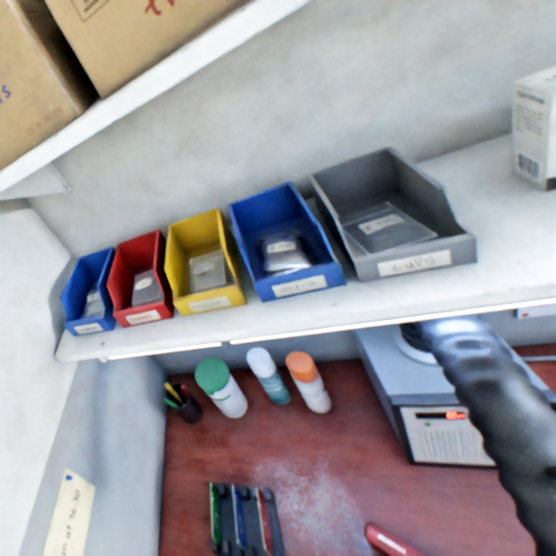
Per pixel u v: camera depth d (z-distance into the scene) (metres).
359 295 0.356
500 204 0.344
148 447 0.762
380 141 0.450
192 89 0.472
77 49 0.281
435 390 0.454
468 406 0.298
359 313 0.343
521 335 0.581
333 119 0.448
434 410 0.454
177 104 0.490
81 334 0.591
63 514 0.505
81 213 0.676
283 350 0.776
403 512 0.520
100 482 0.595
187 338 0.449
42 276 0.654
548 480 0.242
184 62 0.240
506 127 0.404
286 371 0.790
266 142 0.491
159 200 0.605
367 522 0.533
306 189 0.519
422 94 0.406
